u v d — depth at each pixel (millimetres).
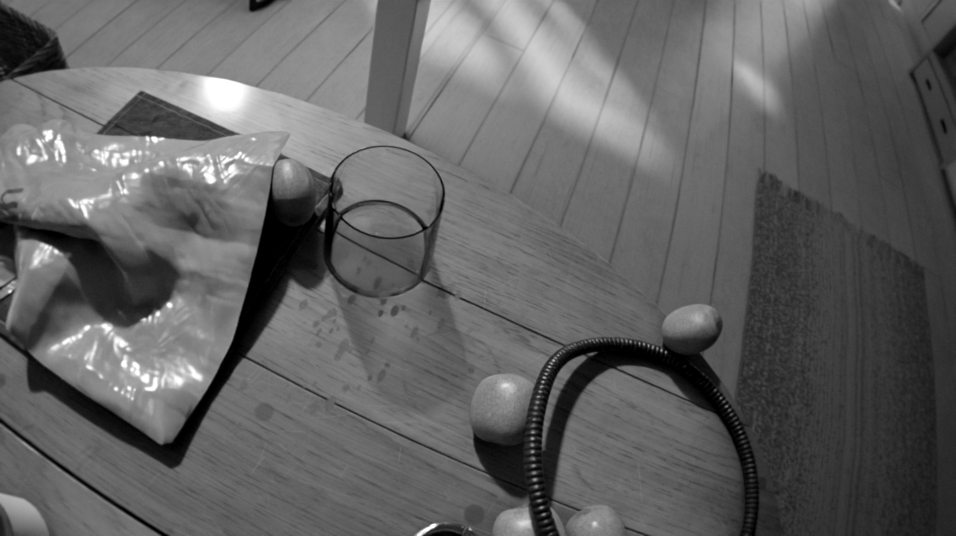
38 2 1487
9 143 371
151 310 363
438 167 494
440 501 349
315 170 464
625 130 1692
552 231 485
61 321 331
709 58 2051
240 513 317
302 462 343
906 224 1847
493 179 1471
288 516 323
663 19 2122
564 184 1516
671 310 1379
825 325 1465
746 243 1564
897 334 1520
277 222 425
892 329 1526
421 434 371
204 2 1616
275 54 1550
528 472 316
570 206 1481
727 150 1770
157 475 315
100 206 342
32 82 448
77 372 315
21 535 235
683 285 1429
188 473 321
